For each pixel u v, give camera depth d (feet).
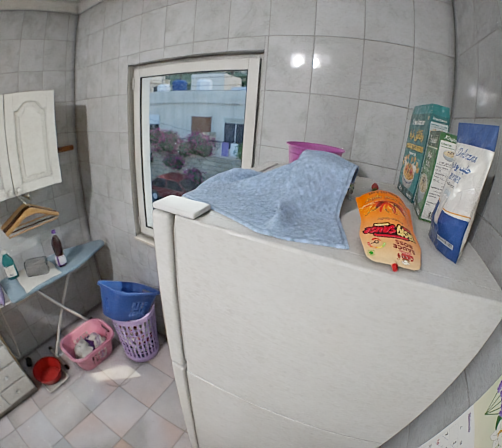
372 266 1.067
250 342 1.555
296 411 1.632
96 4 4.107
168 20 3.566
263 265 1.296
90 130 5.421
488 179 1.388
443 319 0.920
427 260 1.122
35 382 4.487
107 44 4.335
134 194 5.472
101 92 4.847
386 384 1.179
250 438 2.185
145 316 5.410
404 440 1.281
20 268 4.980
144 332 5.554
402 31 2.225
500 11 0.706
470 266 1.057
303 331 1.324
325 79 2.922
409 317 1.005
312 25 2.713
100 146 5.410
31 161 4.025
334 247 1.220
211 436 2.666
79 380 5.009
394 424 1.246
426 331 0.978
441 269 1.040
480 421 0.592
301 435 1.747
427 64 2.239
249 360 1.632
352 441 1.497
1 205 4.300
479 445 0.454
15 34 3.254
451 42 1.950
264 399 1.745
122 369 5.640
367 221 1.324
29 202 4.988
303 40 2.847
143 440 3.966
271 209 1.612
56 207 5.745
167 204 1.511
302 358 1.400
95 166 5.747
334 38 2.662
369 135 2.918
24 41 3.552
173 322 1.893
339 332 1.216
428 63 2.228
